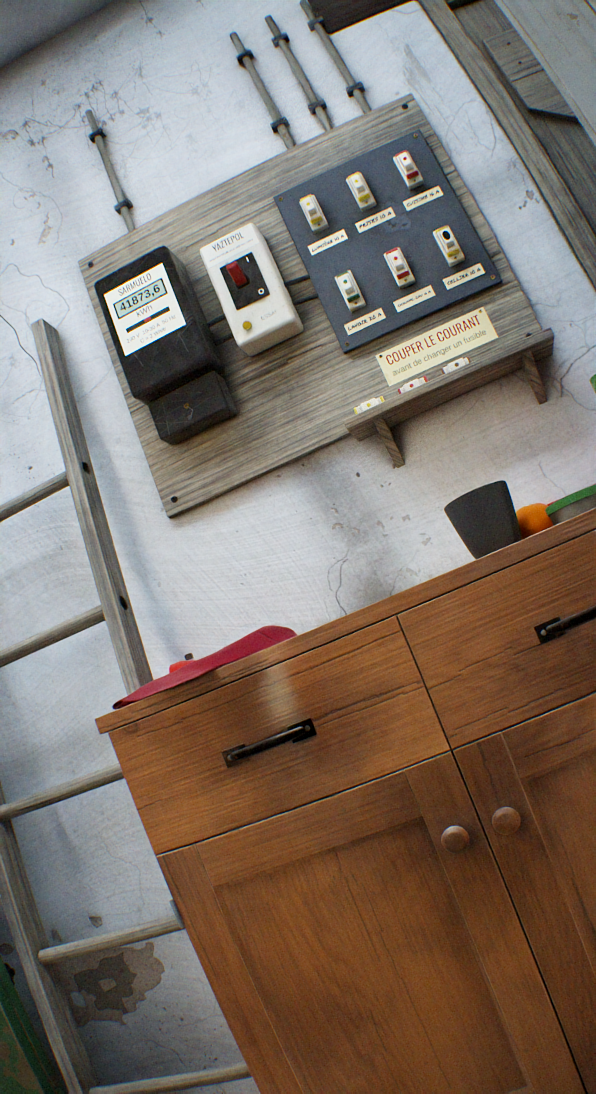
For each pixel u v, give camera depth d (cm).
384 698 99.2
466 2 148.5
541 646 95.4
